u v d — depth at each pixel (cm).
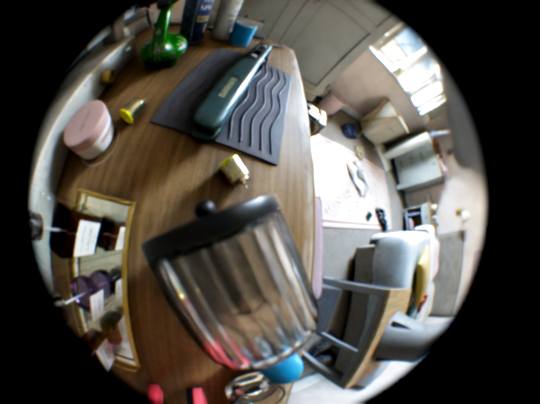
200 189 15.8
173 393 7.0
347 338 90.6
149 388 5.4
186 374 9.3
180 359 10.0
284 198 19.3
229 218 6.3
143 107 13.6
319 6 34.7
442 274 104.6
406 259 69.7
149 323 10.3
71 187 9.4
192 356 10.7
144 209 13.1
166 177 14.6
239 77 16.1
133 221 12.4
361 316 89.4
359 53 58.7
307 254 18.8
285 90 24.3
